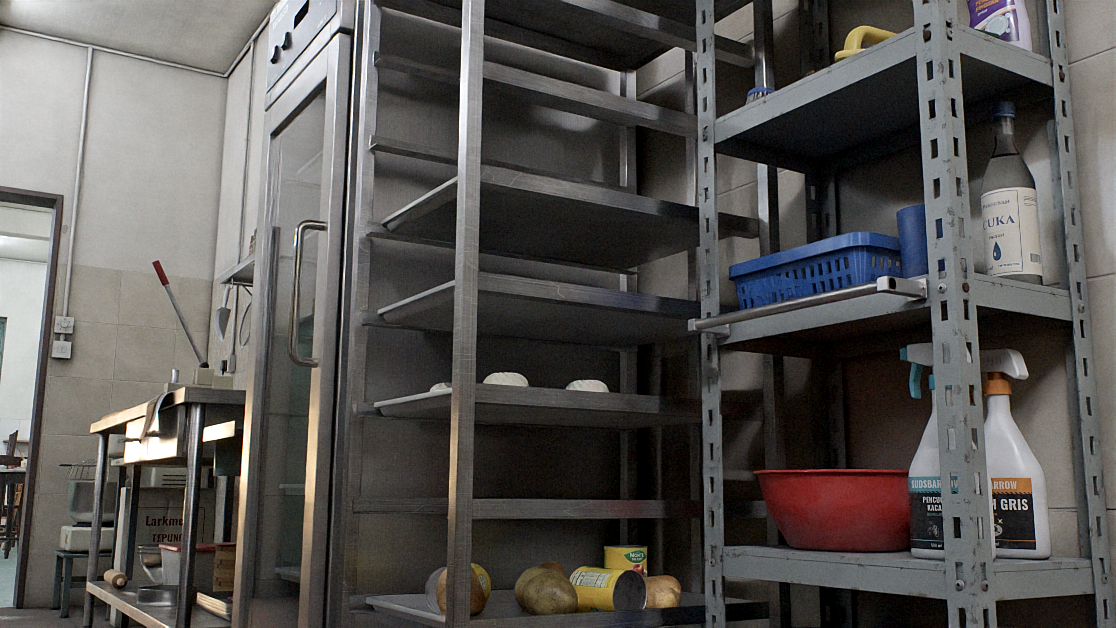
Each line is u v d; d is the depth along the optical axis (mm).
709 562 1493
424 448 1834
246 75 5564
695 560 1805
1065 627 1308
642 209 1607
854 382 1650
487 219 1667
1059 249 1358
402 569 1779
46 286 5364
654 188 2180
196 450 2696
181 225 5689
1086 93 1358
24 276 12065
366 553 1749
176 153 5733
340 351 1778
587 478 2010
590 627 1445
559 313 1626
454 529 1331
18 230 9842
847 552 1375
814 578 1320
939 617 1470
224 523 4522
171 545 3704
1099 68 1346
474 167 1425
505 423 1826
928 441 1253
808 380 1738
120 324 5438
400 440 1812
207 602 2984
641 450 2125
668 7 1930
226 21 5271
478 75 1451
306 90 2009
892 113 1538
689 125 1687
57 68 5463
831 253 1394
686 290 2050
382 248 1848
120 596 3463
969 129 1511
